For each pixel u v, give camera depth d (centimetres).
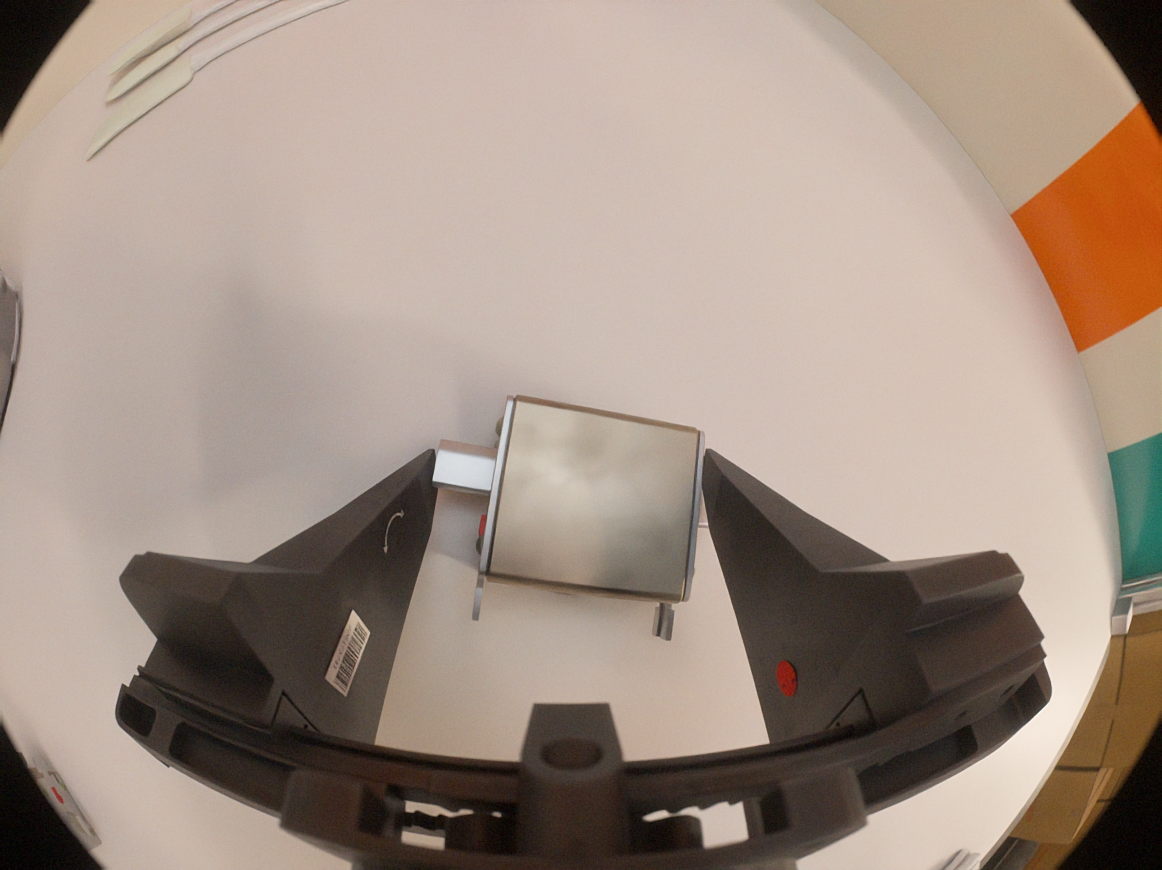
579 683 12.8
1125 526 21.5
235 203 14.4
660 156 18.3
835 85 24.6
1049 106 16.4
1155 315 14.2
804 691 7.4
